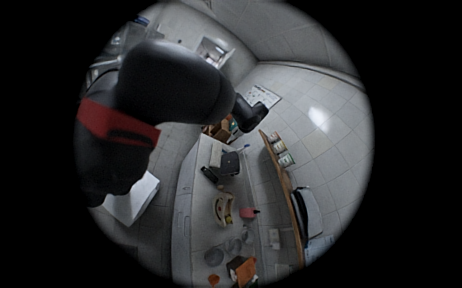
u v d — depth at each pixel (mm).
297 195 294
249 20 546
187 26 928
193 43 1313
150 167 965
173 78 53
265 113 328
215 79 86
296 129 604
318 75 449
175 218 626
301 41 368
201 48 4870
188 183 653
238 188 730
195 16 748
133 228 368
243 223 509
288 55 756
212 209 464
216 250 273
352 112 190
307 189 268
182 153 1491
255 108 305
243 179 854
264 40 834
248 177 824
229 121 1307
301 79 639
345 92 225
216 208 461
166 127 1543
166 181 1023
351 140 194
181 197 683
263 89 1178
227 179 716
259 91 1249
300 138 551
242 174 894
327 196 237
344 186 168
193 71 62
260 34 741
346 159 207
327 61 292
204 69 71
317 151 404
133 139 52
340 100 275
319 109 444
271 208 508
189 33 1086
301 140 539
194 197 449
